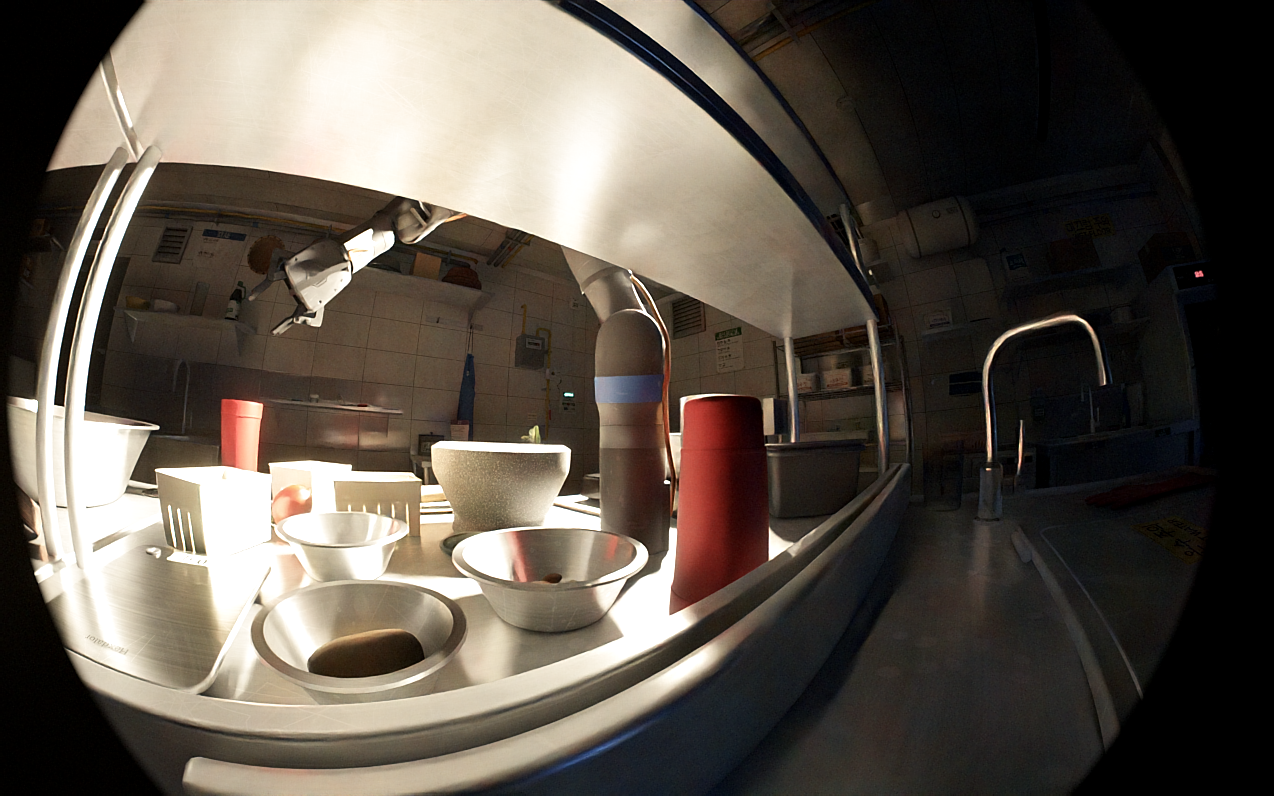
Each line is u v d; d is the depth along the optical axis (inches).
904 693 3.99
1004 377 52.97
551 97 7.87
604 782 2.00
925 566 9.87
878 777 2.20
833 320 25.87
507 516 17.86
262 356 64.41
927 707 3.25
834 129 52.34
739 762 3.47
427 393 96.69
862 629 7.13
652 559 15.80
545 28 5.53
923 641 5.48
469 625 8.61
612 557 12.39
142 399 35.18
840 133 52.95
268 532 10.74
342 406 72.48
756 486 9.29
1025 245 45.40
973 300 59.92
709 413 9.87
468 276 94.77
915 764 2.06
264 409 63.96
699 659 3.49
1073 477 25.22
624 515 16.51
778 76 42.95
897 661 5.16
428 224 22.29
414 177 10.50
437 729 2.01
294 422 69.68
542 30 5.58
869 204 73.87
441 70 6.27
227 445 13.70
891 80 35.46
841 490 21.41
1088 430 31.15
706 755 2.95
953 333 61.74
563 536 13.73
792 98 47.29
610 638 8.59
